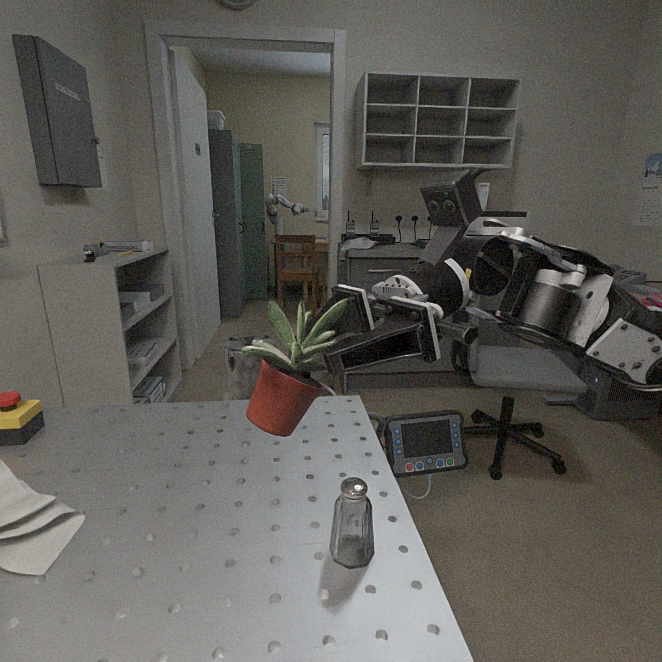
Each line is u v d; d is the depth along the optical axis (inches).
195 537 20.45
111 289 64.50
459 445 54.80
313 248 164.87
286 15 93.87
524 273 15.94
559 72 102.44
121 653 15.11
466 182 13.51
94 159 74.09
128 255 74.95
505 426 77.33
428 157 105.30
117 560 19.07
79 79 69.17
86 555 19.32
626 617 46.83
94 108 82.05
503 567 53.17
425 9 95.92
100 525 21.14
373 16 95.42
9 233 56.63
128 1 90.52
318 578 18.27
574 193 111.70
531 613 47.15
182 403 34.29
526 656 42.60
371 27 96.03
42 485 24.08
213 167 152.94
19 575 18.23
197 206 123.33
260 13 93.32
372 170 101.13
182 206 110.47
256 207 183.61
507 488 68.26
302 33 94.73
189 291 117.32
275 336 146.85
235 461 26.58
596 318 15.54
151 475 25.10
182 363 115.60
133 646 15.36
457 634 15.94
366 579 18.25
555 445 80.92
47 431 29.81
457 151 97.47
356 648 15.39
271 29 93.96
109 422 31.16
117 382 69.08
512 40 99.42
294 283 224.96
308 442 28.83
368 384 103.73
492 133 103.89
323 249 193.63
